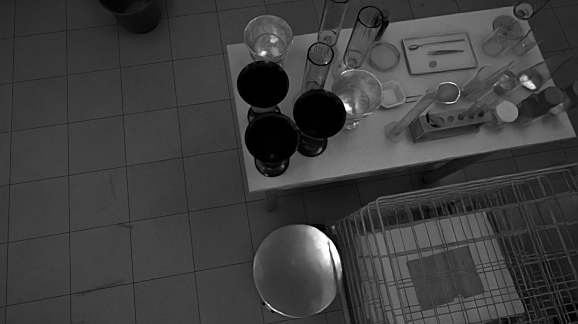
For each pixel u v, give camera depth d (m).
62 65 2.031
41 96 1.975
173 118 1.960
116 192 1.839
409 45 1.129
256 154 0.821
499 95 1.092
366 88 0.960
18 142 1.899
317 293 1.120
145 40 2.091
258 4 2.181
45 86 1.993
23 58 2.037
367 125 1.053
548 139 1.056
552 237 1.676
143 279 1.727
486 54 1.131
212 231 1.798
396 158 1.027
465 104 1.080
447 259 1.048
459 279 1.111
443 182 1.901
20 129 1.919
